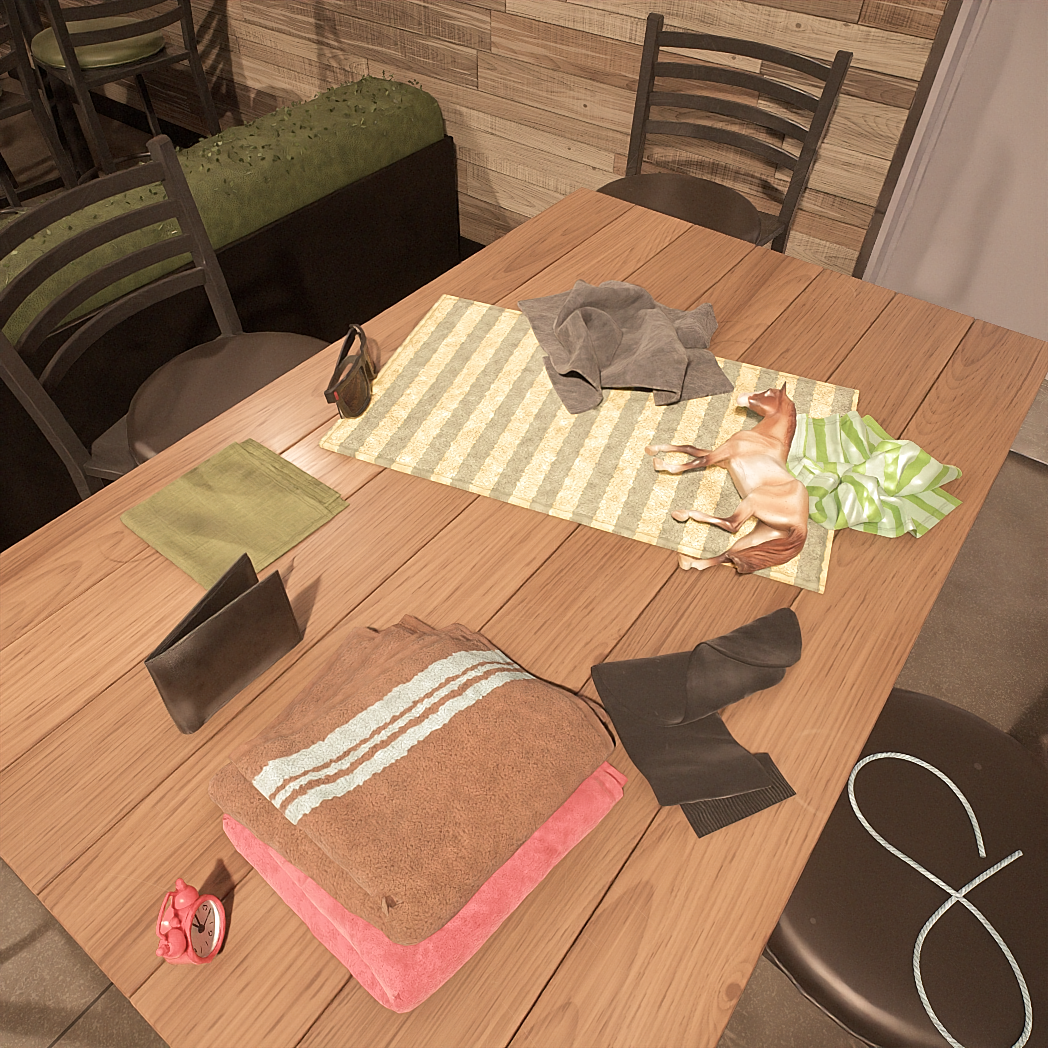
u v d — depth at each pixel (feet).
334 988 1.618
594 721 1.918
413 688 1.904
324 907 1.664
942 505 2.567
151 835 1.822
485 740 1.815
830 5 6.198
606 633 2.217
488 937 1.650
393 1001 1.542
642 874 1.778
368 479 2.621
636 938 1.688
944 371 3.063
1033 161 6.340
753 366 3.042
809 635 2.221
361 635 2.102
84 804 1.869
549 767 1.799
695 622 2.246
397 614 2.252
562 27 7.617
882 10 6.013
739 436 2.541
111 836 1.819
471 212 9.684
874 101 6.412
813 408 2.878
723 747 1.966
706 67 6.114
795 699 2.083
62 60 8.118
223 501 2.521
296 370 3.014
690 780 1.874
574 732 1.876
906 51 6.075
